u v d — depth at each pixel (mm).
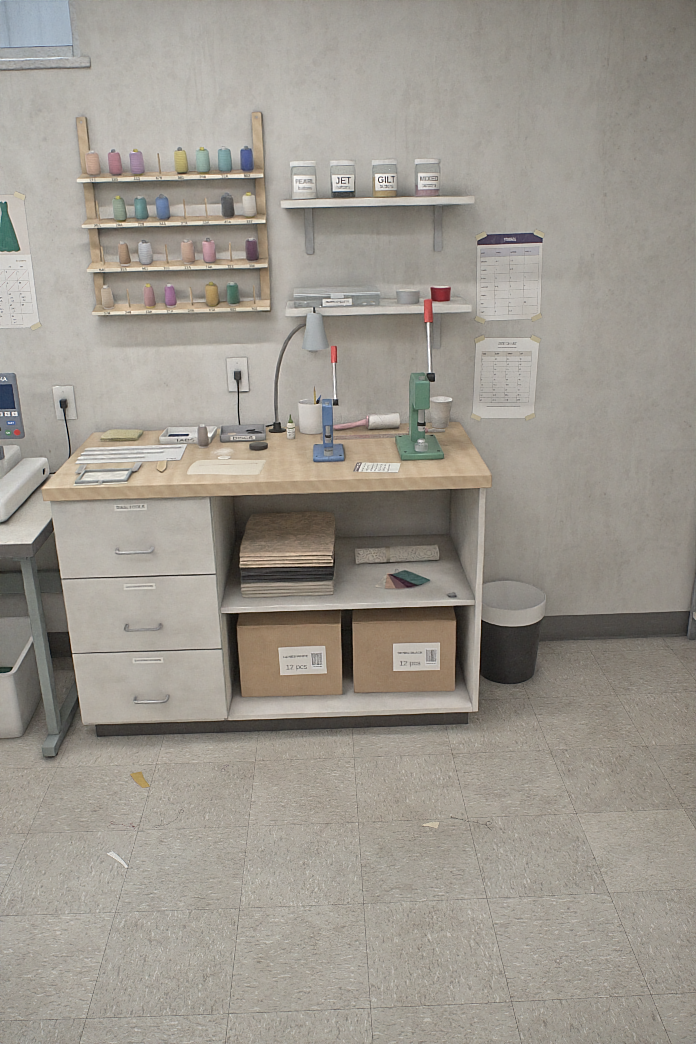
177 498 2548
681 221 2925
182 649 2727
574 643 3421
